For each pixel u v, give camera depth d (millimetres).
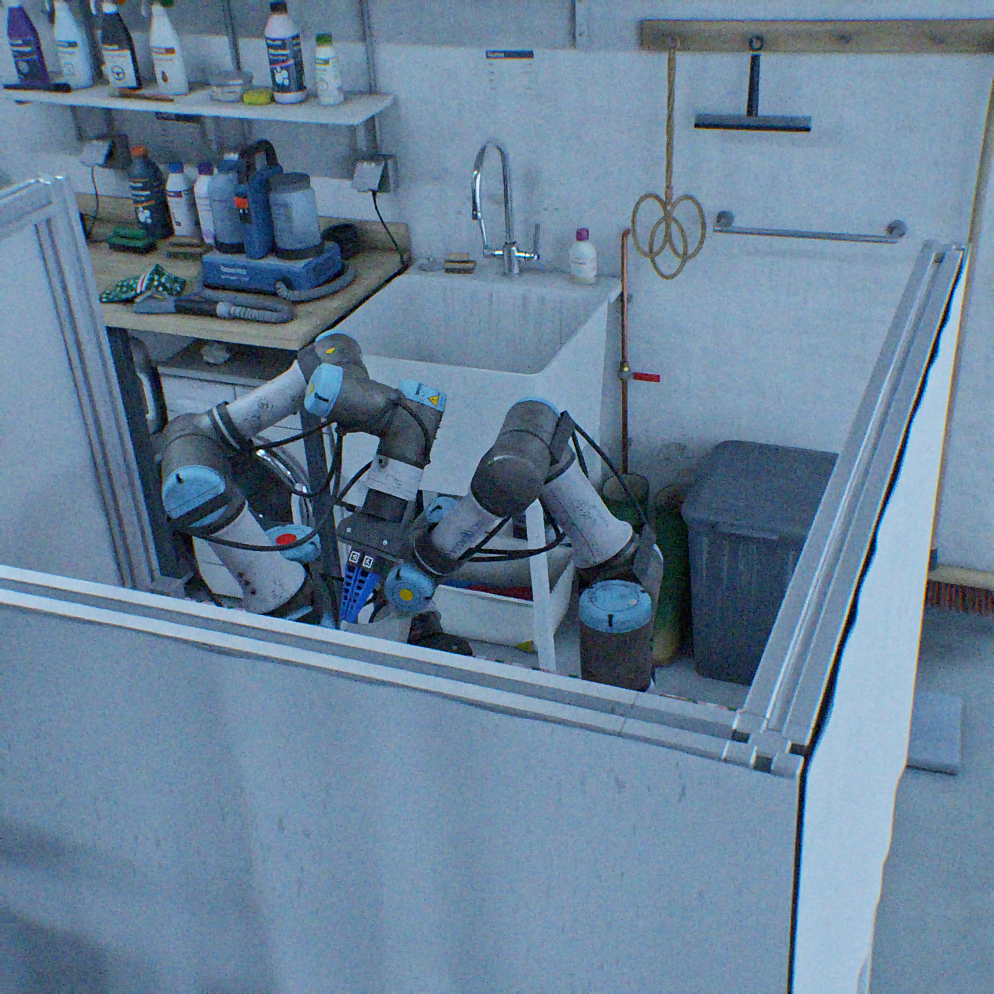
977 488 3224
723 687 3261
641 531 1802
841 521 957
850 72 2879
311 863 917
